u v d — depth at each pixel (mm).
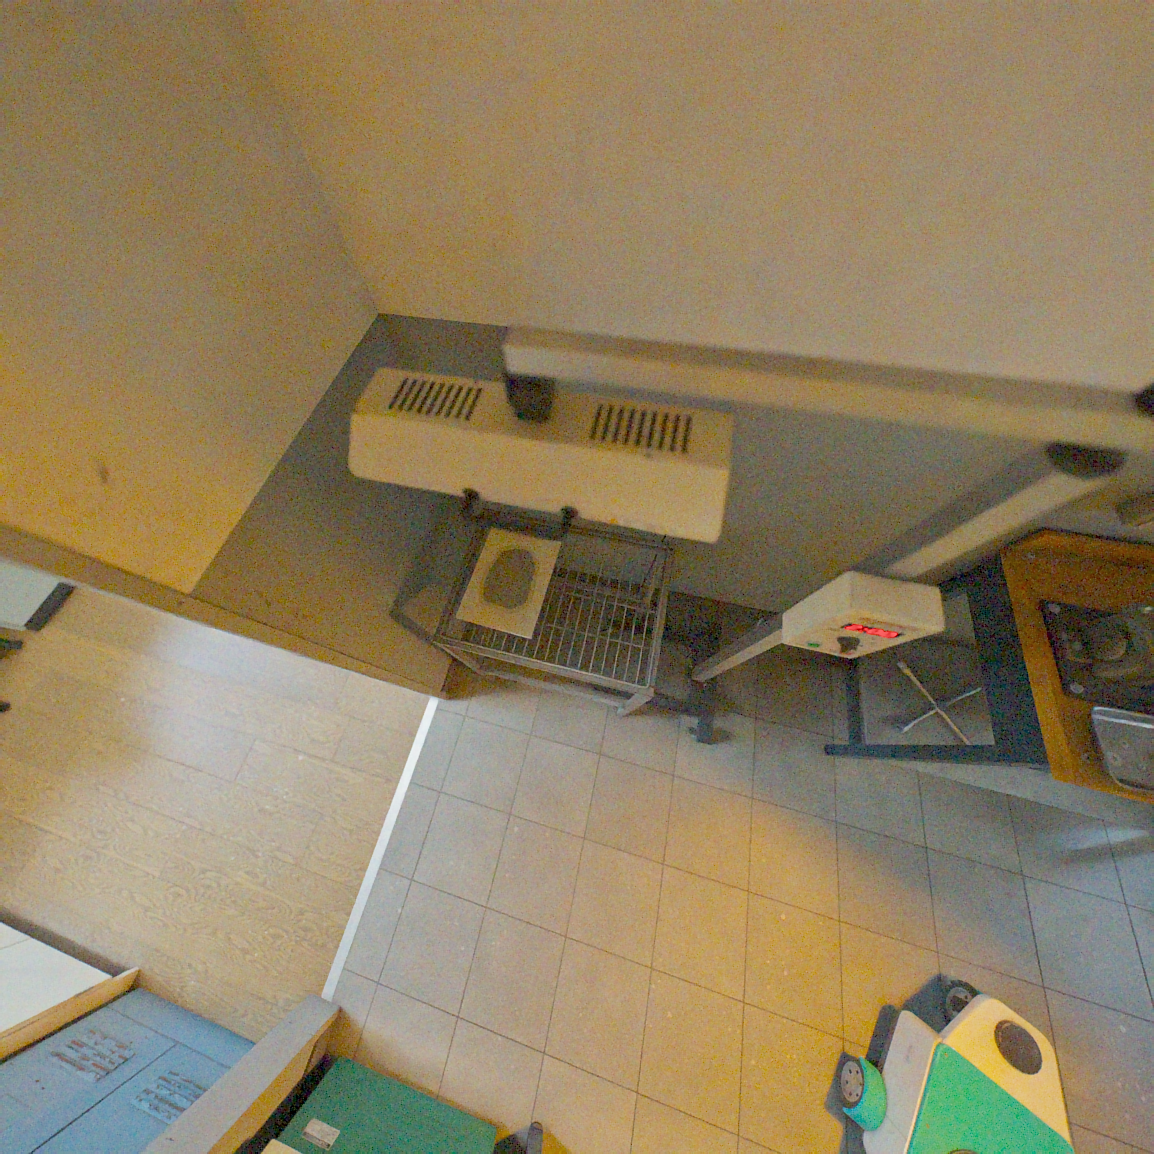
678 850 1465
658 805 1530
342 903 1465
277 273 623
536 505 527
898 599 586
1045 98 414
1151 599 895
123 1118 1022
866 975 1290
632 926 1382
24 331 388
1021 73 404
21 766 1754
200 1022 1334
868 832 1450
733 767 1568
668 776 1569
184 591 584
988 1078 1035
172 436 529
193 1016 1348
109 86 410
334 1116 1083
